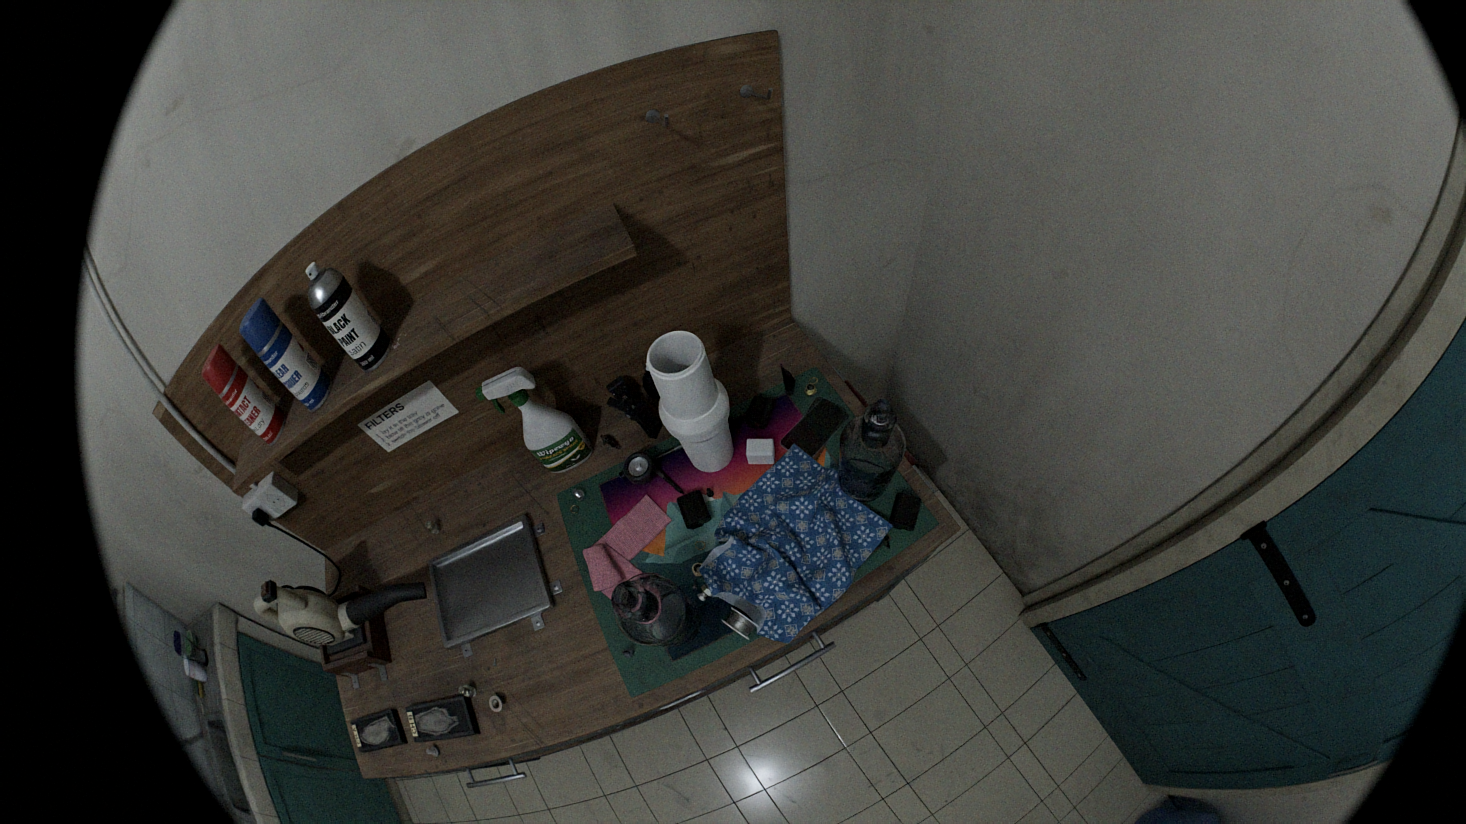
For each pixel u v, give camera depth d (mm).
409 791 731
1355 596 203
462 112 424
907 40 696
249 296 305
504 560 707
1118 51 449
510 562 705
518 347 716
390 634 571
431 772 411
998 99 717
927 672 1232
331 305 357
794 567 701
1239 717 426
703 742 1106
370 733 396
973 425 1289
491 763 513
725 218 782
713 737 1118
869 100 766
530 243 592
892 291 1265
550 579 695
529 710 535
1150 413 692
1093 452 874
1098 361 781
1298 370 365
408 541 712
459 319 498
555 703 551
